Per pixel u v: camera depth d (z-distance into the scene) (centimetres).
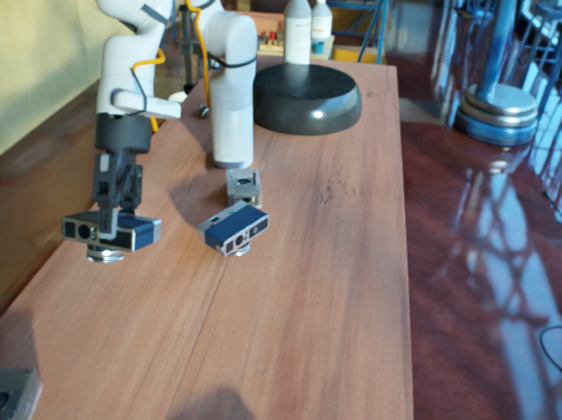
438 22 659.3
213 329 73.9
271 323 75.2
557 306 228.3
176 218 96.4
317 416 62.5
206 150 119.1
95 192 60.0
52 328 72.6
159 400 63.6
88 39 421.4
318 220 97.2
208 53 98.8
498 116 354.8
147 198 101.7
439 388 190.5
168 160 114.7
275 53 300.0
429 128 382.6
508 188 314.0
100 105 64.3
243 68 99.6
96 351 69.6
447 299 230.9
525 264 252.9
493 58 347.5
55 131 360.8
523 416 180.4
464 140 367.9
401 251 90.2
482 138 364.7
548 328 216.0
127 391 64.5
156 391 64.7
